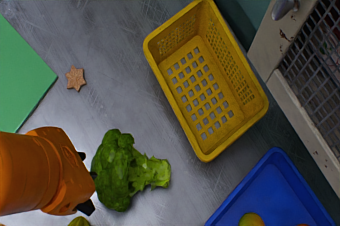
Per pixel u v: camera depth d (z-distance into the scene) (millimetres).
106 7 1126
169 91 982
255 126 1082
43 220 1003
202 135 1069
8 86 1054
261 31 609
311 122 618
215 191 1042
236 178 1051
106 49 1101
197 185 1042
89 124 1057
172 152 1055
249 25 1095
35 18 1107
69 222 1005
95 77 1084
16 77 1060
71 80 1068
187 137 972
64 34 1103
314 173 1066
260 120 1086
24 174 497
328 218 994
